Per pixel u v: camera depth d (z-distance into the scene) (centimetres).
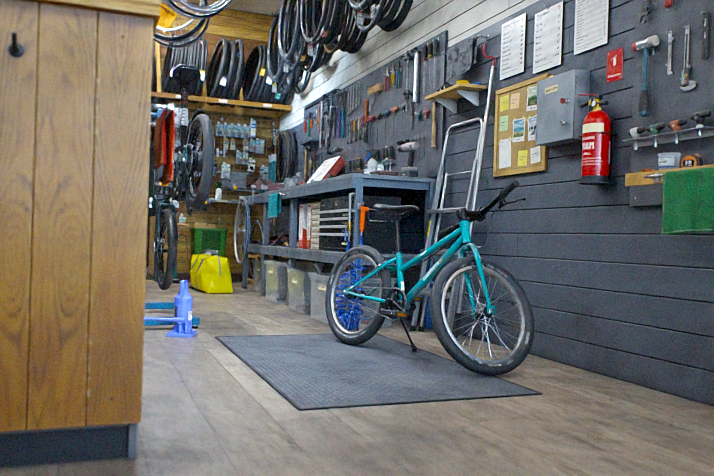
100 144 155.0
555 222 313.5
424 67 434.8
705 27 235.0
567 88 295.2
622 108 275.6
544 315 319.2
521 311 287.4
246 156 763.2
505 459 168.2
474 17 386.4
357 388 240.9
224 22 764.5
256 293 627.1
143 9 155.8
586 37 295.6
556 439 186.8
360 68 551.6
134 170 157.7
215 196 763.1
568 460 169.0
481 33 378.8
